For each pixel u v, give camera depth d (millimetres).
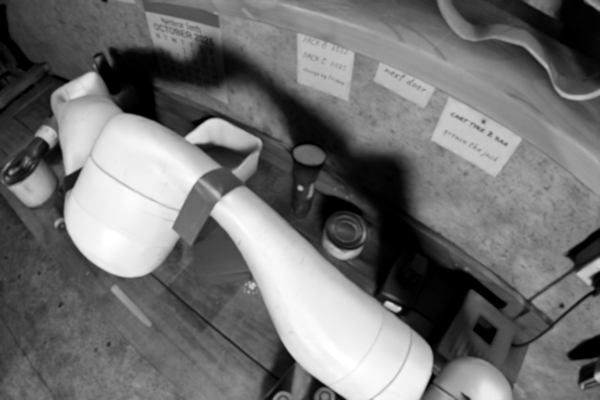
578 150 119
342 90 487
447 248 546
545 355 514
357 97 479
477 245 505
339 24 185
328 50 442
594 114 127
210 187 189
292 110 610
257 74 593
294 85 554
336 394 520
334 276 200
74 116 324
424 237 575
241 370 570
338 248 604
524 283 464
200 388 564
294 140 677
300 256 195
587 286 345
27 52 1360
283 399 480
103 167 195
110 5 685
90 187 201
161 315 635
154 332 621
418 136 449
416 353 186
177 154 191
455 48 161
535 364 557
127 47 802
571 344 433
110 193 196
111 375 1381
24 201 779
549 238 368
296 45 477
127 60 858
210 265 612
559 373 501
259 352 581
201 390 563
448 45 163
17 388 1393
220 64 632
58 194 820
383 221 634
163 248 232
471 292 493
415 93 395
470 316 477
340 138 579
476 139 371
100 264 217
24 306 1591
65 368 1417
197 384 568
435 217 543
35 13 963
